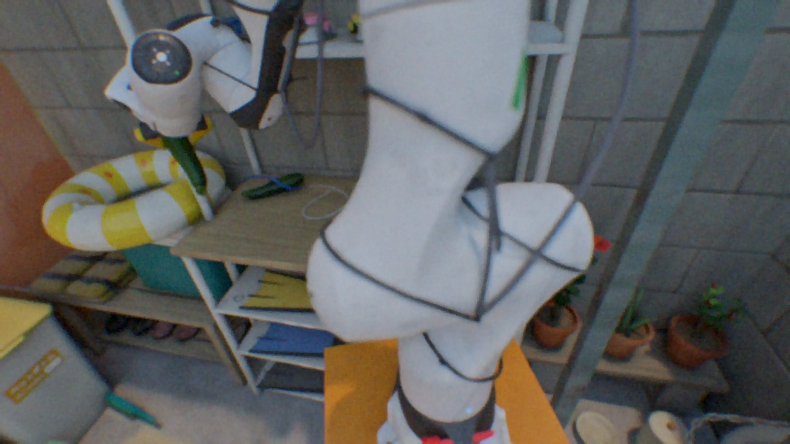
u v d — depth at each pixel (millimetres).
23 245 1377
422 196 231
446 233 247
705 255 1094
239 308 1082
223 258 916
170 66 451
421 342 361
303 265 863
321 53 316
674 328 1147
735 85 394
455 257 257
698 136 432
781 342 991
